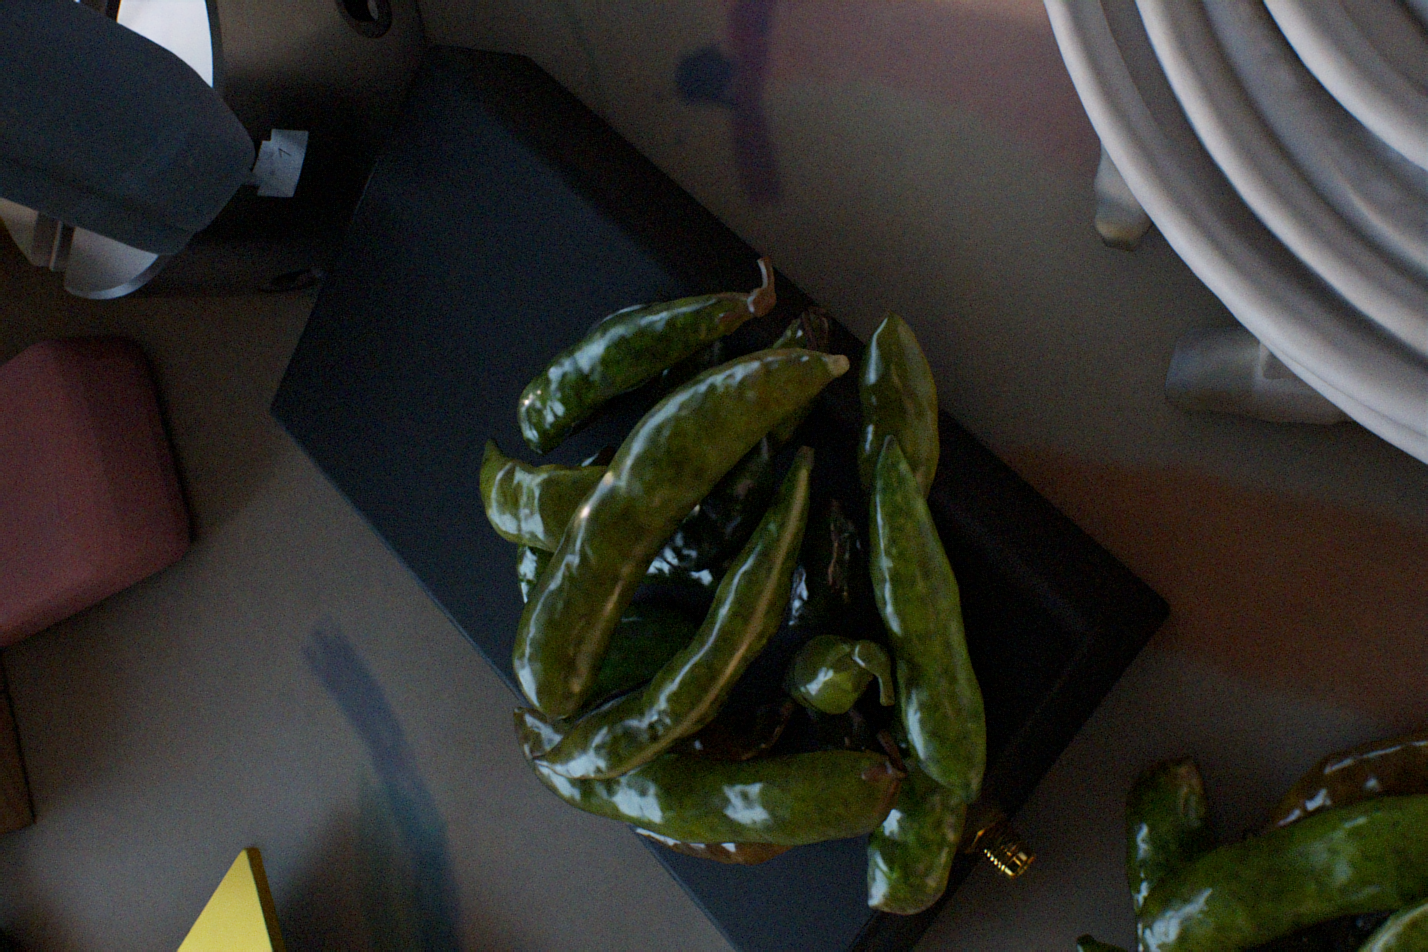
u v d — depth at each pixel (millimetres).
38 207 126
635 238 267
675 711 234
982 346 260
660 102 297
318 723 368
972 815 241
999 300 258
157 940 411
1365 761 221
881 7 267
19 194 125
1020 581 229
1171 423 242
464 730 339
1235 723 239
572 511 252
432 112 293
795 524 229
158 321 395
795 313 267
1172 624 244
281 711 375
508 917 334
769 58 281
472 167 288
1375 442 225
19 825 438
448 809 343
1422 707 224
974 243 260
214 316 381
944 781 223
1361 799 221
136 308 400
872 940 250
